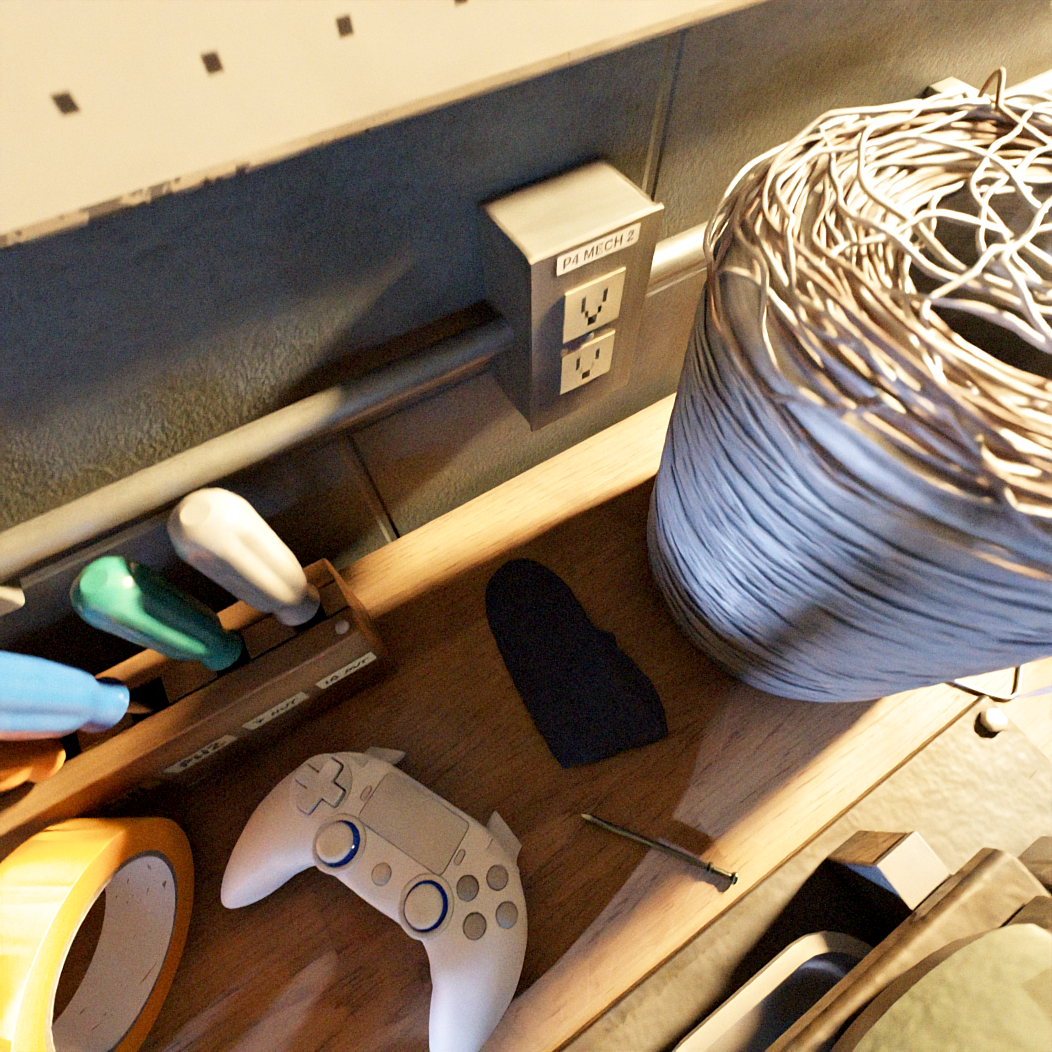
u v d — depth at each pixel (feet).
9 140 0.459
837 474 0.552
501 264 0.857
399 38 0.550
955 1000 0.639
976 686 1.198
